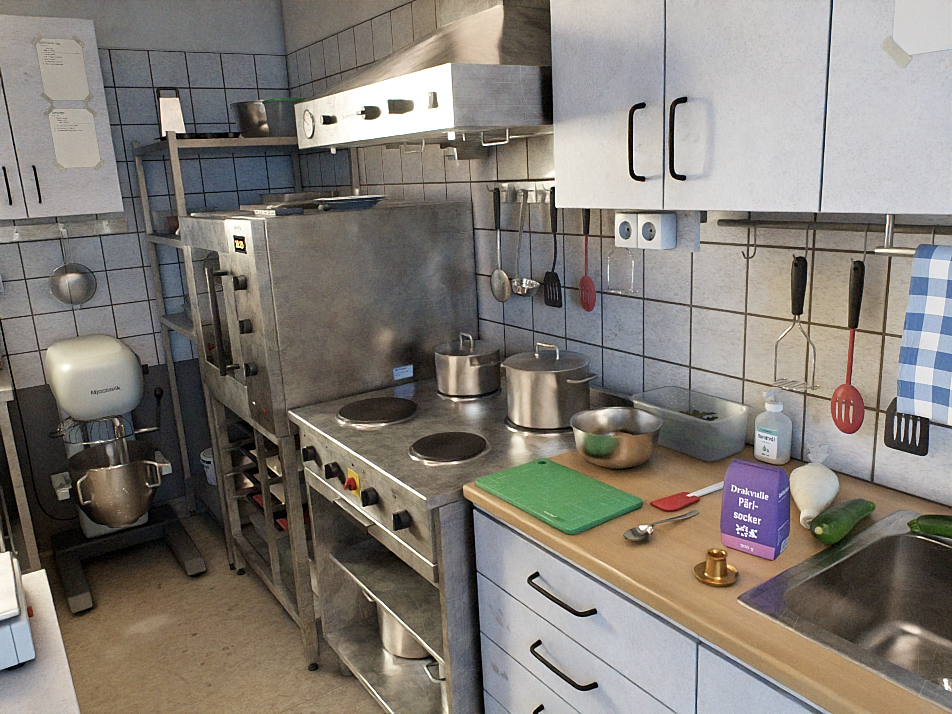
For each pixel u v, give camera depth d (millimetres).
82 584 2909
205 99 3360
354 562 2271
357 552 2331
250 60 3438
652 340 1909
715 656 1096
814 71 1074
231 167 3473
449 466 1720
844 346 1485
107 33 3109
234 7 3363
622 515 1410
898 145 997
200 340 2786
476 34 1565
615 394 2017
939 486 1380
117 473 2862
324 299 2235
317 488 2168
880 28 990
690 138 1272
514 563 1508
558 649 1432
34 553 2717
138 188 3272
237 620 2743
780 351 1606
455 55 1458
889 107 998
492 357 2213
